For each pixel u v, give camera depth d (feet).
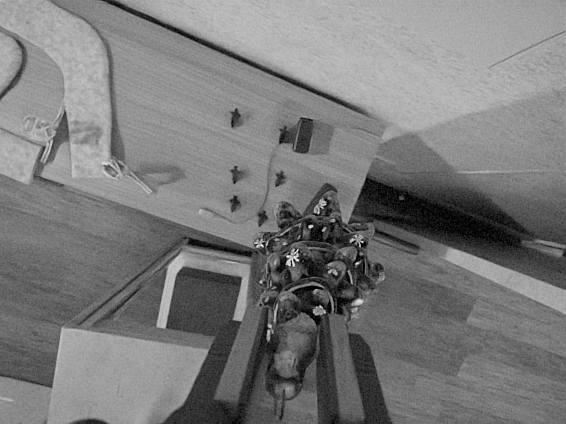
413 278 4.789
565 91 0.949
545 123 1.183
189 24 1.524
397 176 3.479
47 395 4.231
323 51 1.280
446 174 2.634
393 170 3.317
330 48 1.233
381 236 2.529
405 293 4.814
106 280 4.253
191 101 1.577
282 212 0.590
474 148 1.748
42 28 1.427
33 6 1.409
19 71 1.468
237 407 0.194
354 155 1.718
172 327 3.619
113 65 1.510
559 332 5.270
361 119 1.691
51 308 4.228
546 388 5.428
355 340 0.281
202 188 1.652
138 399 1.812
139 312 4.377
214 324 3.673
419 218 4.642
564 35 0.488
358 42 1.113
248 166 1.661
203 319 3.647
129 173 1.597
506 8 0.479
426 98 1.352
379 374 4.992
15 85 1.475
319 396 0.265
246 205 1.693
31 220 4.020
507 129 1.355
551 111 1.087
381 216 4.567
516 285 1.988
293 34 1.233
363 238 0.524
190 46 1.536
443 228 4.713
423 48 1.004
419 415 5.209
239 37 1.454
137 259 4.257
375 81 1.375
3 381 4.193
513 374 5.298
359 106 1.773
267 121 1.636
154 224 4.208
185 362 1.809
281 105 1.631
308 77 1.627
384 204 4.543
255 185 1.682
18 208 3.979
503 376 5.281
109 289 4.278
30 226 4.030
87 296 4.258
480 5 0.492
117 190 1.604
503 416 5.417
